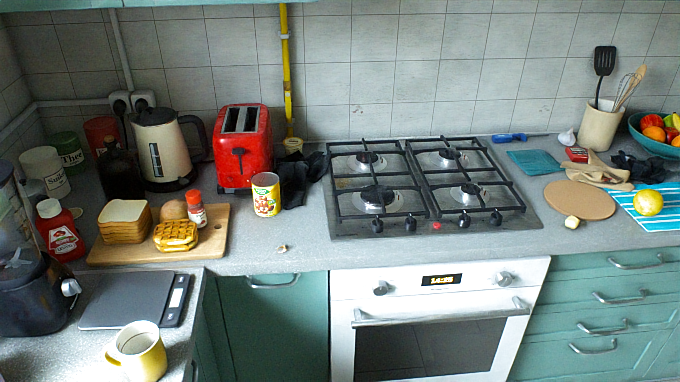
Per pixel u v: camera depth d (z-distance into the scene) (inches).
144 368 32.52
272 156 56.22
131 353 34.79
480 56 60.27
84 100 58.14
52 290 36.91
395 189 52.61
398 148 63.20
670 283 55.70
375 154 60.23
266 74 59.03
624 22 59.30
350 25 56.51
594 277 53.15
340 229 48.73
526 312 49.22
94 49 55.19
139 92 57.77
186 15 54.05
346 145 63.86
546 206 52.56
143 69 57.15
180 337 37.48
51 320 36.83
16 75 54.47
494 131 66.91
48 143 55.29
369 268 46.99
